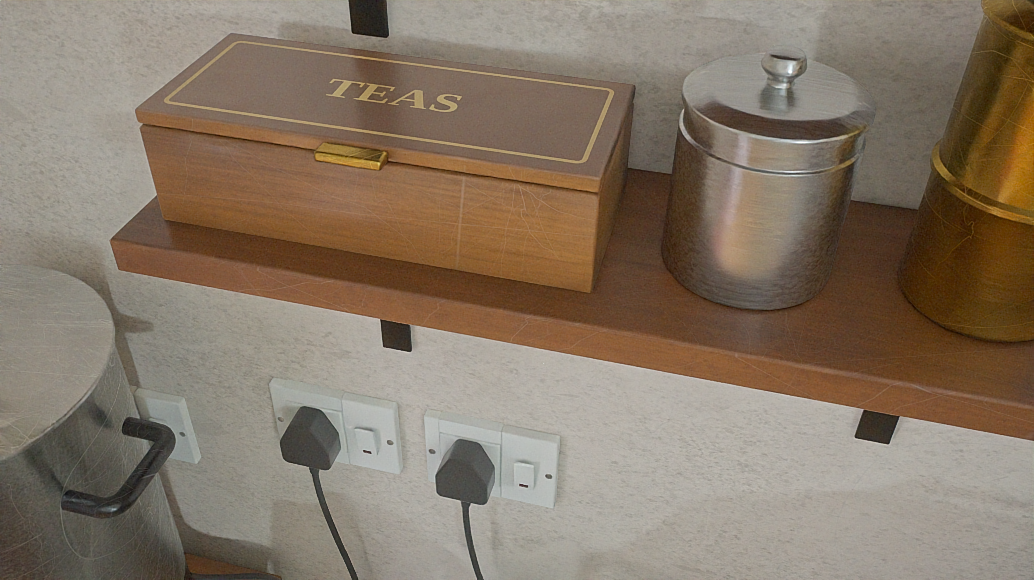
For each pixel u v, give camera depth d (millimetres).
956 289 452
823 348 457
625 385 709
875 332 467
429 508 865
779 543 770
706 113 433
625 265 508
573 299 484
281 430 835
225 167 501
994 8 395
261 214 514
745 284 468
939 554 730
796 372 451
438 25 570
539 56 565
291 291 508
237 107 495
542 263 484
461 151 463
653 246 522
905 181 553
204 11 607
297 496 908
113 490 673
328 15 585
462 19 564
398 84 519
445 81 523
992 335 455
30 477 599
